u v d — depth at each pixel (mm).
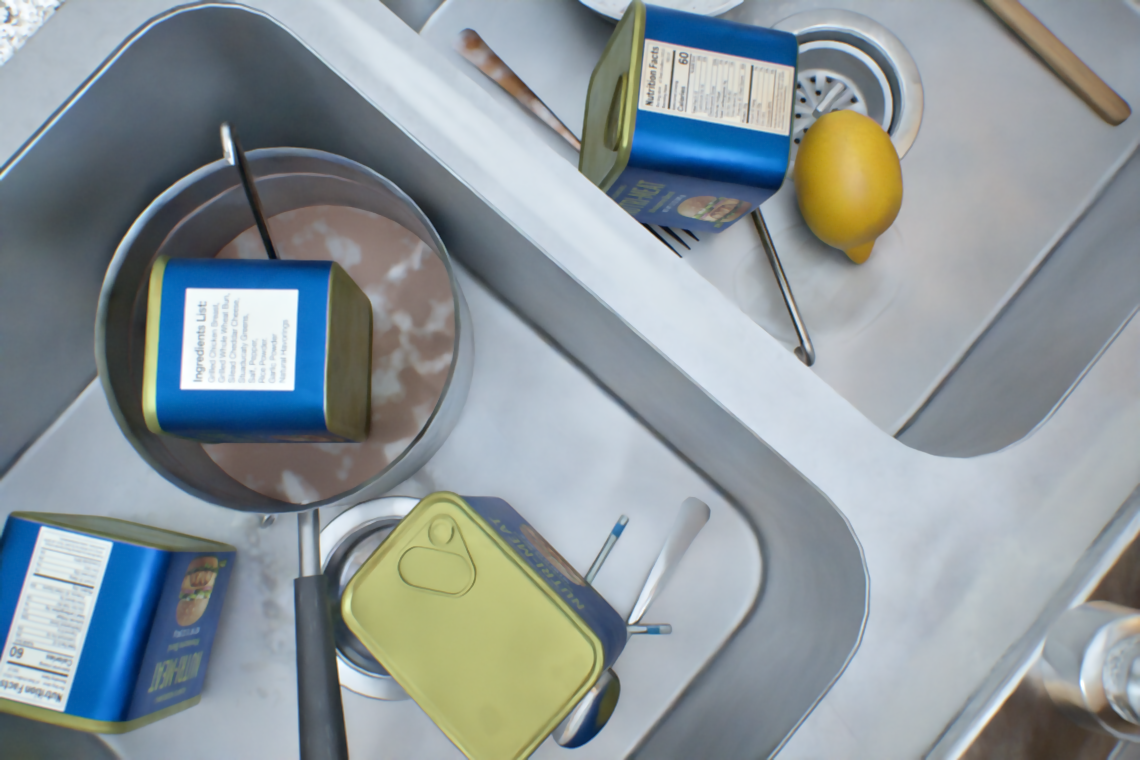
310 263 522
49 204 495
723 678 561
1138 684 351
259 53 509
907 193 642
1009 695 401
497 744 513
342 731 505
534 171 450
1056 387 452
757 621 586
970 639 421
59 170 484
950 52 654
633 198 572
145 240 559
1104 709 371
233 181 574
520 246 473
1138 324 437
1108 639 375
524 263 499
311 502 540
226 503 529
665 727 588
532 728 511
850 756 416
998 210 640
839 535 451
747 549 615
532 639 516
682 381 453
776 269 619
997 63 653
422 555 533
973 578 424
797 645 494
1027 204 640
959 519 428
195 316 510
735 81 526
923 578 425
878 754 416
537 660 515
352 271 636
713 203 566
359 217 640
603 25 660
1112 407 433
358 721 605
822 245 639
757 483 519
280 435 539
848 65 673
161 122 520
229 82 532
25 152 459
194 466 579
